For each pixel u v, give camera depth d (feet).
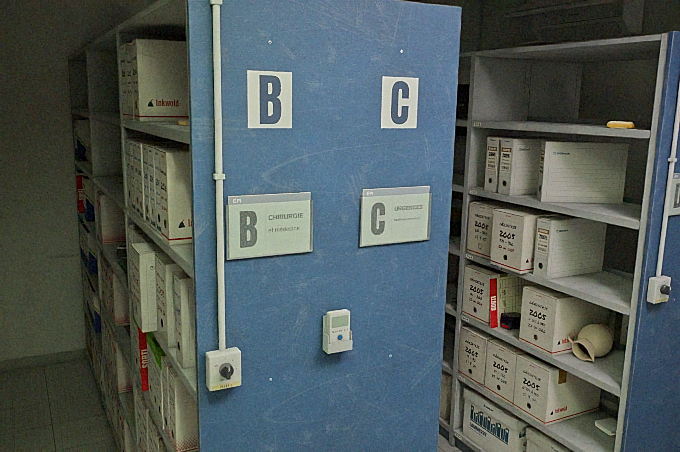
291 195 5.025
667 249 7.452
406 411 6.012
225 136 4.695
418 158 5.547
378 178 5.390
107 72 10.330
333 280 5.365
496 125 9.425
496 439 10.055
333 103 5.062
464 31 17.650
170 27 6.751
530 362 9.164
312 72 4.929
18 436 11.062
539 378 9.026
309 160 5.055
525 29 16.363
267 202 4.939
